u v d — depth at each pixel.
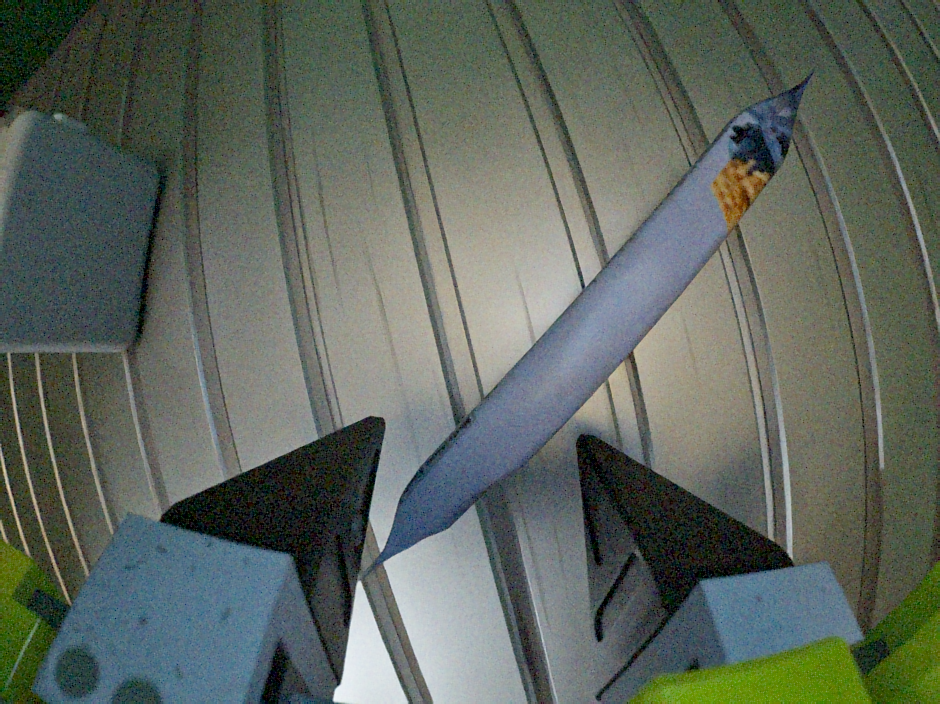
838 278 0.124
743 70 0.128
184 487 0.163
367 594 0.151
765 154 0.079
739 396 0.131
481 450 0.090
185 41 0.166
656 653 0.050
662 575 0.056
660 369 0.135
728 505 0.131
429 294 0.147
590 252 0.150
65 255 0.117
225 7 0.162
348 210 0.150
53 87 0.190
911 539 0.116
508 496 0.143
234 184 0.158
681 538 0.065
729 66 0.128
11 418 0.191
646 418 0.136
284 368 0.154
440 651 0.146
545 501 0.141
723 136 0.082
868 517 0.129
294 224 0.166
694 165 0.085
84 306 0.130
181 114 0.165
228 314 0.158
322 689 0.053
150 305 0.165
